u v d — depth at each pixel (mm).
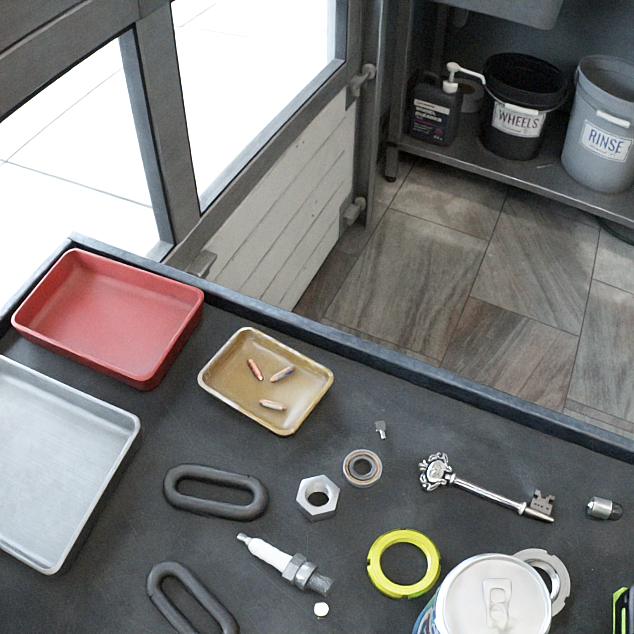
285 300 1587
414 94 1809
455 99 1776
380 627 407
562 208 1998
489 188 2050
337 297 1731
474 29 2005
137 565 432
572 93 2007
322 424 514
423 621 368
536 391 1537
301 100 1274
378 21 1403
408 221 1933
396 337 1645
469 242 1878
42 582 417
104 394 528
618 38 1773
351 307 1709
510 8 1459
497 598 316
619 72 1731
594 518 456
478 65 2104
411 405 526
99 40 645
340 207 1743
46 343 535
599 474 481
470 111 2048
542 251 1861
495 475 483
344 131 1559
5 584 413
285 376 536
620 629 382
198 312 561
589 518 456
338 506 468
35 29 557
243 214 1187
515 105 1711
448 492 475
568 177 1835
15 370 517
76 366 546
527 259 1837
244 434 507
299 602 419
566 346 1628
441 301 1726
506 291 1753
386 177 2054
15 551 406
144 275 581
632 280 1792
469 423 514
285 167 1295
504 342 1636
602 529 449
